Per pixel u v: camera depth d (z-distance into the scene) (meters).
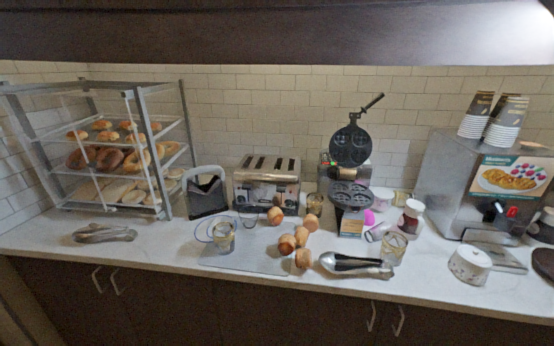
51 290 0.999
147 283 0.889
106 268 0.884
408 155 1.170
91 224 0.914
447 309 0.679
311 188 1.247
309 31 0.655
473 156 0.757
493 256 0.794
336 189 0.979
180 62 0.743
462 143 0.813
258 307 0.855
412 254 0.824
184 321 0.966
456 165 0.836
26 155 0.979
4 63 0.901
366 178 1.084
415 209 0.838
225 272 0.754
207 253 0.821
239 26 0.675
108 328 1.074
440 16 0.600
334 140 1.005
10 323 1.021
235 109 1.197
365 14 0.619
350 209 0.836
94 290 0.958
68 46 0.774
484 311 0.661
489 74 0.977
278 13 0.647
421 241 0.883
